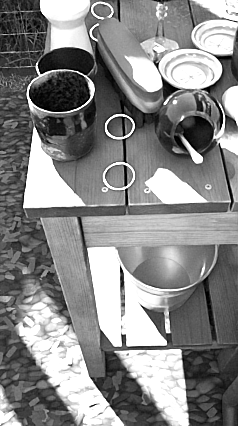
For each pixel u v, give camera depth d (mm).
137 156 576
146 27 752
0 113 1897
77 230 586
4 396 1208
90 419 1168
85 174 560
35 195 542
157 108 579
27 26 2162
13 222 1553
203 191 538
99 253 1150
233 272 1107
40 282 1413
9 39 2227
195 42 681
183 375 1230
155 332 1021
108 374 1237
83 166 568
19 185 1655
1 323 1335
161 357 1261
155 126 542
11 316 1347
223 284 1088
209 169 559
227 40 707
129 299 1071
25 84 2009
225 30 717
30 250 1485
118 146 588
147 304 1014
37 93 529
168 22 758
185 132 591
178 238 632
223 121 527
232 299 1064
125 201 535
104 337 1017
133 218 586
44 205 533
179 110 510
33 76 2042
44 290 1396
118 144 590
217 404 1183
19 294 1390
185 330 1021
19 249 1488
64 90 549
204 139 579
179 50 670
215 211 545
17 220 1557
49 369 1248
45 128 507
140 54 598
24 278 1423
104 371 1186
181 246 1071
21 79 2031
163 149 582
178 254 1098
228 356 1112
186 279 1094
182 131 565
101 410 1179
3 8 2127
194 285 871
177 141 584
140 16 773
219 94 645
